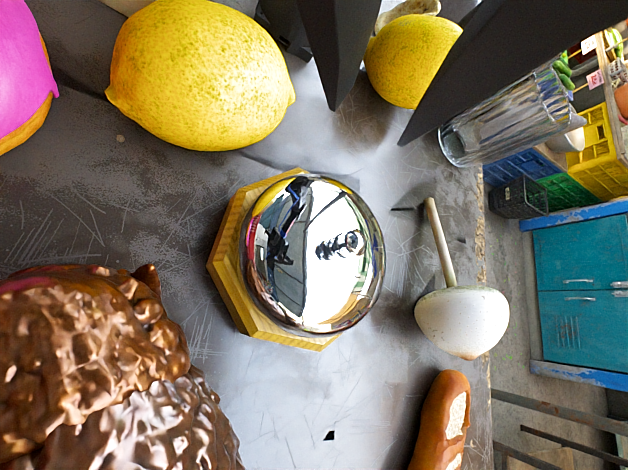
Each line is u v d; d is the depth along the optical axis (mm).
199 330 169
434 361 259
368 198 257
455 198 323
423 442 221
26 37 127
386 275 250
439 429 220
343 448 200
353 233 143
